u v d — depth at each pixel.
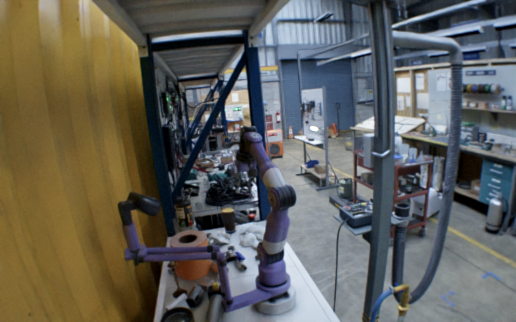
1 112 0.413
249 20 1.197
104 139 1.028
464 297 1.875
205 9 0.960
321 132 4.748
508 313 1.571
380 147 1.175
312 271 2.598
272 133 7.266
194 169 2.421
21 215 0.431
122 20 0.818
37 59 0.504
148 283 1.264
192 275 1.099
